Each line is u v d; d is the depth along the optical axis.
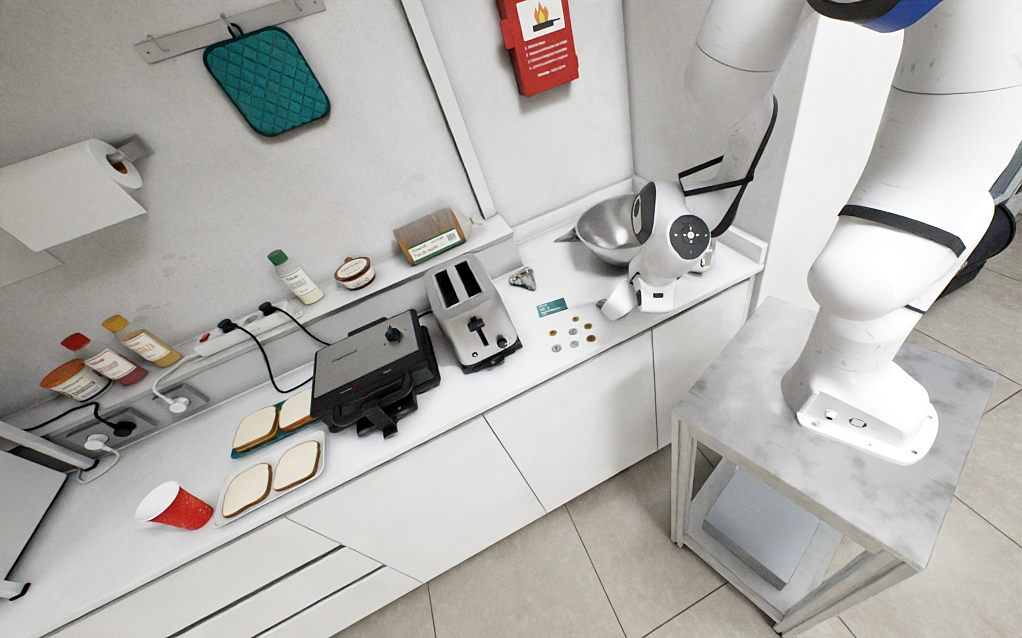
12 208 0.729
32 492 0.927
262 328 1.052
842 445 0.631
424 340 1.034
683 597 1.235
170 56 0.786
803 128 0.776
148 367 1.071
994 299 1.750
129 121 0.819
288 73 0.856
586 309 1.039
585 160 1.306
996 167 0.357
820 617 0.832
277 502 0.822
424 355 0.902
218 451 0.969
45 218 0.755
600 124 1.252
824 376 0.611
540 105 1.141
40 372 1.022
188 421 1.078
